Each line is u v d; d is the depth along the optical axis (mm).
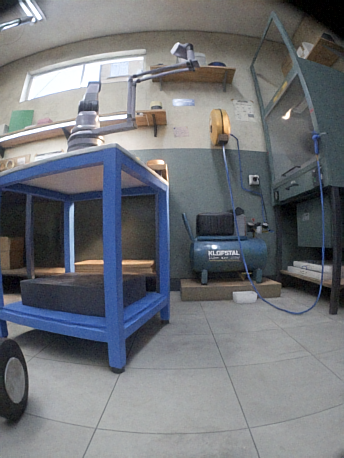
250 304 1582
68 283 949
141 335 1107
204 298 1758
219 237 1834
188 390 637
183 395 612
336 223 1125
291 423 413
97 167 916
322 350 757
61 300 911
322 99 1092
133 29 2031
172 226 2144
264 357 798
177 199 2133
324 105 1094
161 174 1497
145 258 2170
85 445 395
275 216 2075
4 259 1925
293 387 567
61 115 2181
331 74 1069
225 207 2106
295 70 1199
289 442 350
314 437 338
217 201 2109
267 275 2099
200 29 2004
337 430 328
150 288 2176
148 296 1215
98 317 859
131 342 1022
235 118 2063
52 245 2228
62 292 908
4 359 439
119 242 746
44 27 1729
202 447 393
